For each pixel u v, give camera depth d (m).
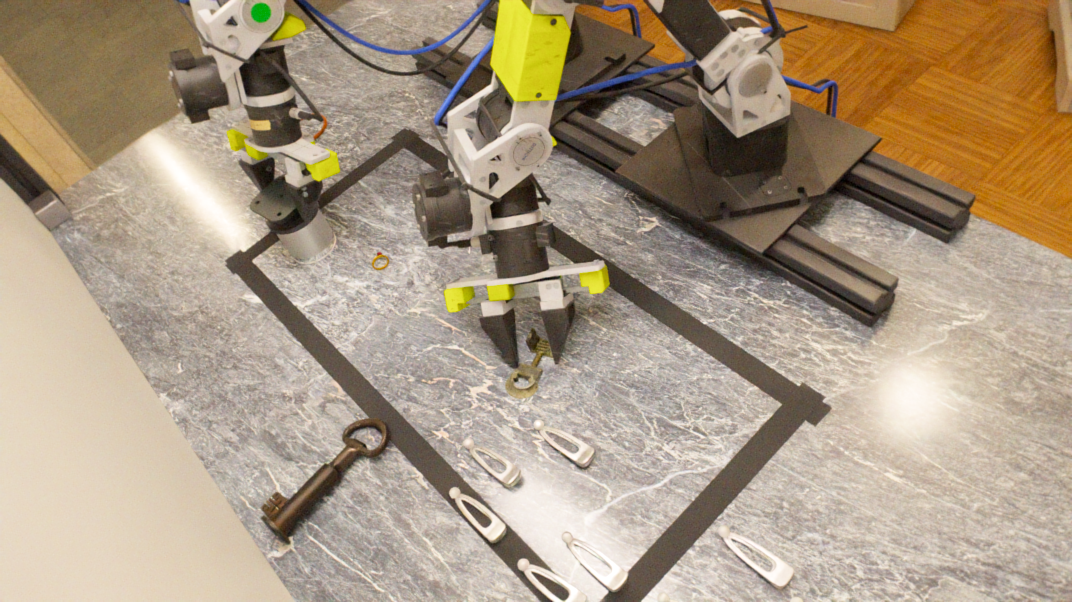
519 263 0.765
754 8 2.313
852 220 0.835
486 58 1.074
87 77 2.981
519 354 0.823
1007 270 0.756
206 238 1.056
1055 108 1.821
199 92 0.800
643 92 1.019
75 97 2.904
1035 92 1.866
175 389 0.900
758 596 0.624
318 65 1.266
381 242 0.975
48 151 1.836
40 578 0.312
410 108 1.136
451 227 0.745
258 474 0.802
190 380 0.903
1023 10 2.054
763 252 0.779
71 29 3.285
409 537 0.723
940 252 0.786
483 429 0.777
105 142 2.657
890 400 0.701
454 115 0.731
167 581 0.445
